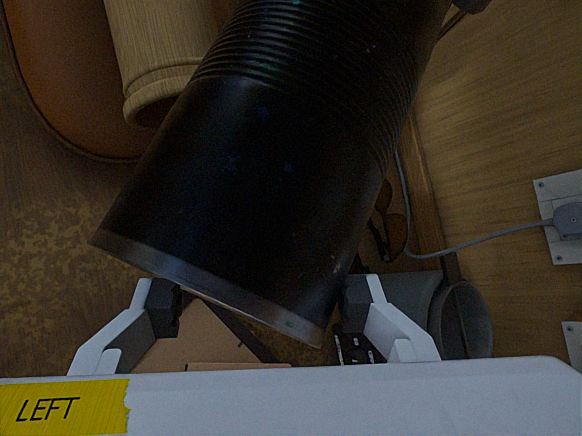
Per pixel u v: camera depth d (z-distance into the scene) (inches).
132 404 3.89
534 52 19.86
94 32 13.04
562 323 18.81
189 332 15.23
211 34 12.54
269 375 4.26
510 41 20.68
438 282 18.49
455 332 21.24
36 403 3.82
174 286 5.70
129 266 14.65
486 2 11.73
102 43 13.21
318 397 4.06
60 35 12.21
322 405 3.99
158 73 11.51
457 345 20.85
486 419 3.96
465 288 19.70
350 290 5.82
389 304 5.62
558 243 18.53
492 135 22.05
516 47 20.49
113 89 13.25
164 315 5.45
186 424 3.76
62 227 13.52
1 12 12.43
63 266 13.33
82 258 13.73
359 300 5.67
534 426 3.93
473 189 23.33
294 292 4.85
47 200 13.38
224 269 4.48
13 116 13.19
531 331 21.70
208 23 12.53
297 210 4.94
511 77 20.87
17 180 12.95
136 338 5.29
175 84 11.28
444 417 3.95
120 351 4.70
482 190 22.91
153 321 5.51
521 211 21.35
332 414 3.92
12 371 11.98
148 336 5.54
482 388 4.23
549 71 19.45
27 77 12.43
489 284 23.27
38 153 13.46
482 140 22.54
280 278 4.74
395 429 3.83
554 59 19.22
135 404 3.89
